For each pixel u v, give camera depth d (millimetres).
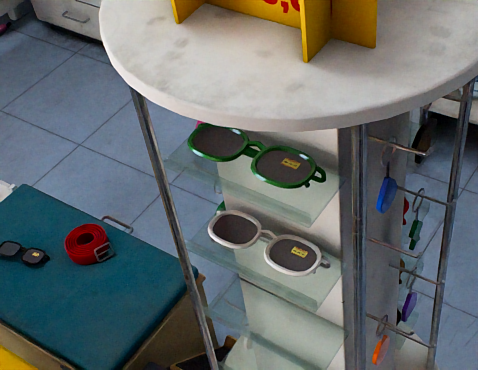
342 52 536
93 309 1631
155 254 1725
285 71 528
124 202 2486
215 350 1786
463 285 2087
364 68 519
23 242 1803
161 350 1666
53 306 1651
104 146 2709
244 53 550
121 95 2922
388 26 552
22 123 2863
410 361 1147
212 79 531
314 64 530
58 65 3122
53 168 2653
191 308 1719
